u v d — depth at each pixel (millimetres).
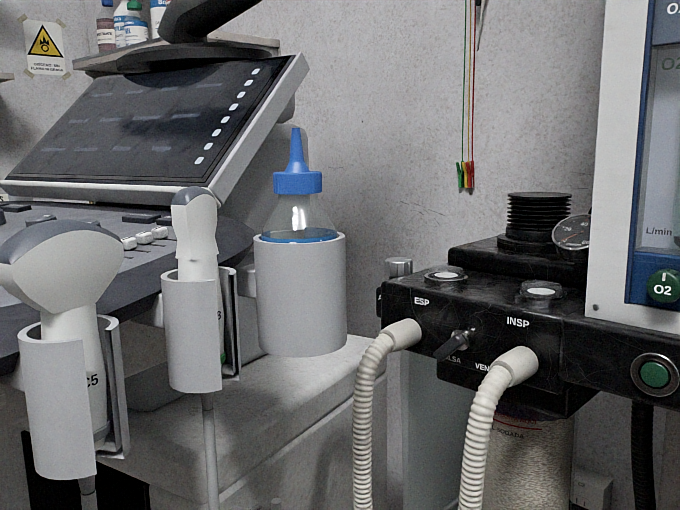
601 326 476
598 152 470
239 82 657
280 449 659
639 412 645
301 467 694
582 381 493
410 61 1118
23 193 726
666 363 442
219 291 390
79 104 793
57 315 296
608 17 450
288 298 441
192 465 554
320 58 1281
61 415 294
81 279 300
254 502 622
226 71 687
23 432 723
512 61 976
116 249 318
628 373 466
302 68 652
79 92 2038
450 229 1113
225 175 563
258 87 633
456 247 716
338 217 1317
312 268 438
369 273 1277
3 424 379
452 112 1071
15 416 385
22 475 738
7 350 315
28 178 712
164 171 597
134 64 768
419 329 616
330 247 443
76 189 654
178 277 380
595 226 481
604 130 464
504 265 667
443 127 1089
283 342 449
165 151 622
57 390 291
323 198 1342
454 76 1057
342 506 788
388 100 1169
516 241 680
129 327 457
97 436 317
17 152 1920
